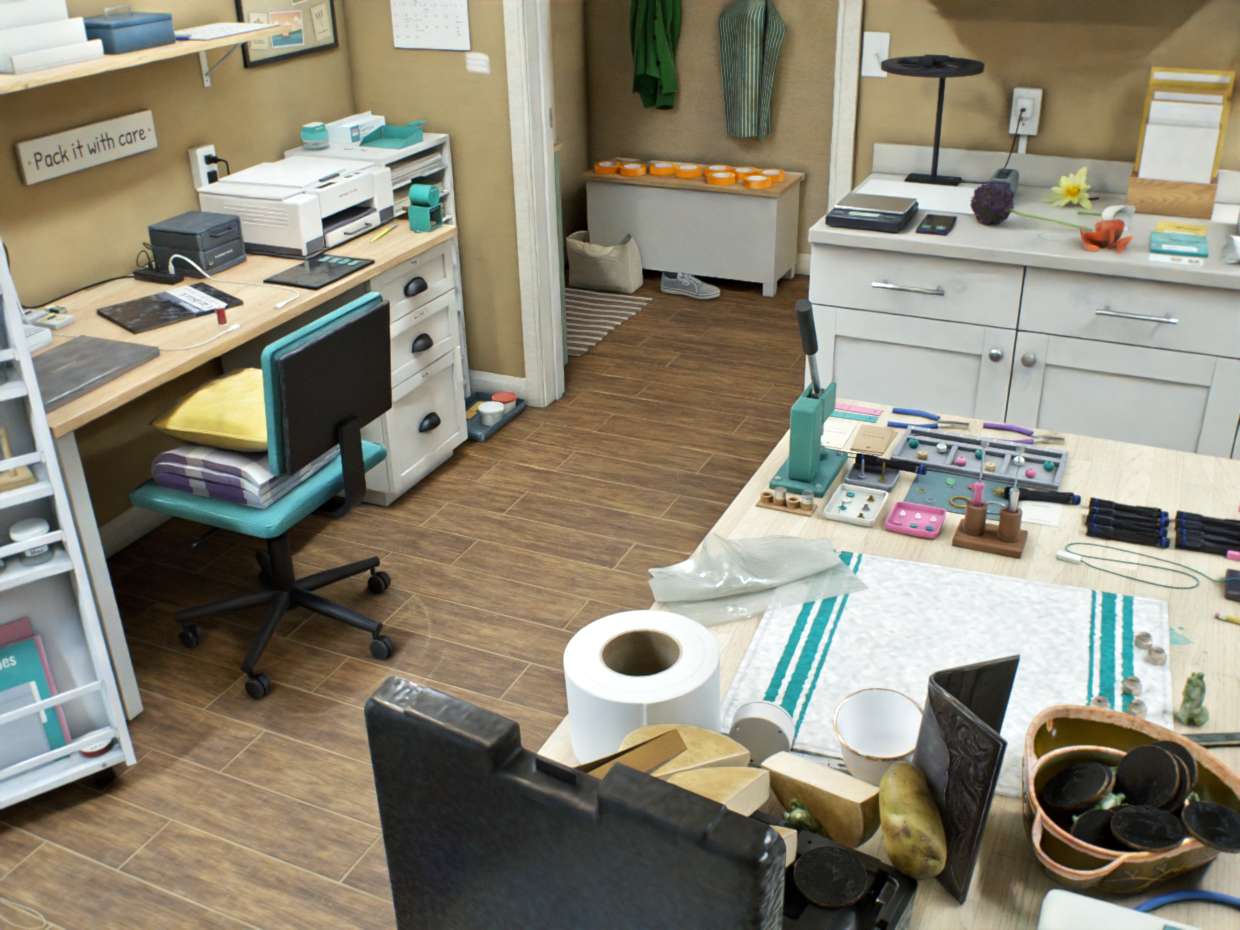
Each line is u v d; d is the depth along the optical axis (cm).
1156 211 292.1
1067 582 149.4
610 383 438.3
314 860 232.5
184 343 273.0
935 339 287.6
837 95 332.7
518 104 374.8
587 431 402.6
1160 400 272.0
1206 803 105.9
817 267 292.5
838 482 174.3
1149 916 93.1
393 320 336.7
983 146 323.1
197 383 358.0
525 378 419.8
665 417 411.1
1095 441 184.4
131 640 299.9
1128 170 306.9
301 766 256.9
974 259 273.2
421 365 353.7
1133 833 103.2
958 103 321.2
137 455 341.0
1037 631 139.5
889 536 160.4
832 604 145.6
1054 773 113.7
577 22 532.8
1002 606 144.2
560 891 73.2
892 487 170.8
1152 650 133.1
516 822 72.8
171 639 300.0
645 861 67.8
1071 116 310.6
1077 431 283.2
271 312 290.3
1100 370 274.1
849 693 130.1
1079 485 171.9
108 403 245.7
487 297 412.2
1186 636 138.6
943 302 283.0
